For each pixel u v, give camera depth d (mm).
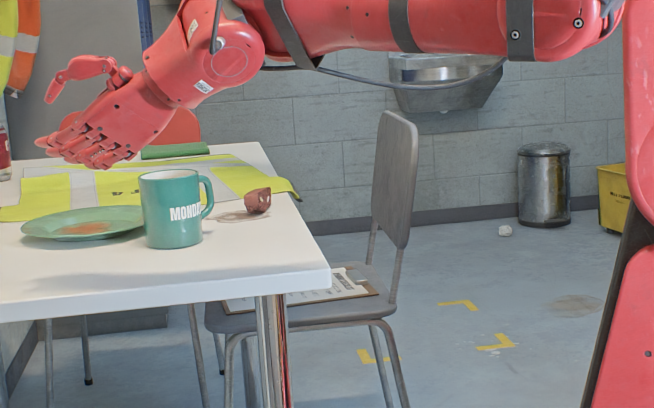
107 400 2486
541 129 4339
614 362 935
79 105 2879
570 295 3149
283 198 1451
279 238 1181
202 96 919
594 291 3179
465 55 3839
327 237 4212
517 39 741
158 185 1134
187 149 2024
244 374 2209
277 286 1016
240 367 2669
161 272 1049
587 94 4343
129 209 1353
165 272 1048
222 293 1007
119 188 1625
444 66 3832
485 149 4313
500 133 4310
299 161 4177
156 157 1982
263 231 1227
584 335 2760
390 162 1870
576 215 4353
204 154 2016
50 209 1465
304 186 4204
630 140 852
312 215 4237
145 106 942
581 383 2410
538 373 2493
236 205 1417
